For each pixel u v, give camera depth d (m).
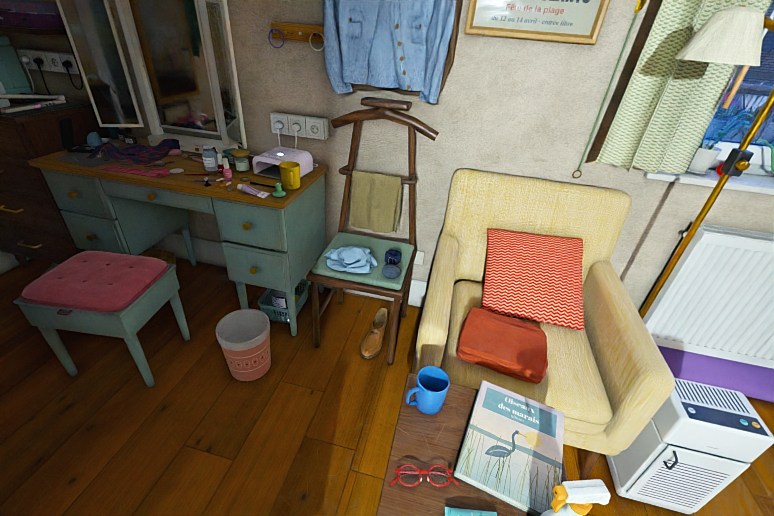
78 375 1.545
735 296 1.509
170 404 1.459
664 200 1.492
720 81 1.127
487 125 1.503
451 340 1.277
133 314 1.346
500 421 0.891
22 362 1.582
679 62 1.160
